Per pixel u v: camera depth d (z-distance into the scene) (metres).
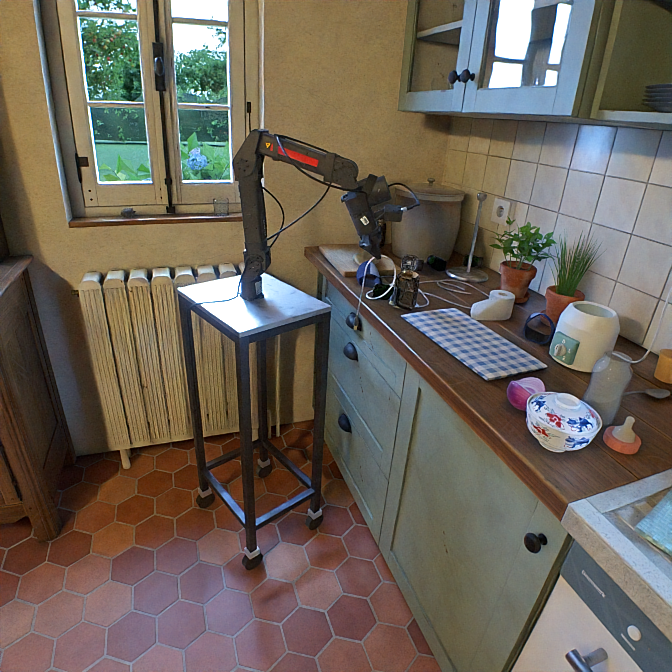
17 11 1.206
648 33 0.818
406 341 1.073
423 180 1.873
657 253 1.047
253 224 1.164
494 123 1.542
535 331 1.159
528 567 0.774
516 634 0.818
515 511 0.809
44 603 1.306
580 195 1.242
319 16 1.476
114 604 1.326
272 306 1.226
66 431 1.790
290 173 1.683
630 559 0.536
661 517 0.590
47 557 1.452
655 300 1.066
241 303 1.234
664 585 0.503
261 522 1.411
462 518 0.981
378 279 1.425
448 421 1.001
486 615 0.921
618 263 1.153
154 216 1.634
